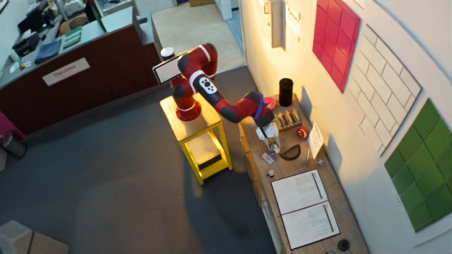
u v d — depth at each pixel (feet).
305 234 4.809
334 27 3.579
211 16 13.951
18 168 10.405
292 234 4.849
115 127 10.741
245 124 6.308
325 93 4.890
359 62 3.271
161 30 13.896
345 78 3.804
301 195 5.219
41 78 8.900
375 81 3.043
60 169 10.030
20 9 11.463
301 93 6.196
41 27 11.957
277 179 5.509
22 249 5.961
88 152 10.274
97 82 10.076
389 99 2.857
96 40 8.566
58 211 9.020
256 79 10.662
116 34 8.660
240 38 12.596
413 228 2.825
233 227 8.081
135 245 8.097
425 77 2.137
